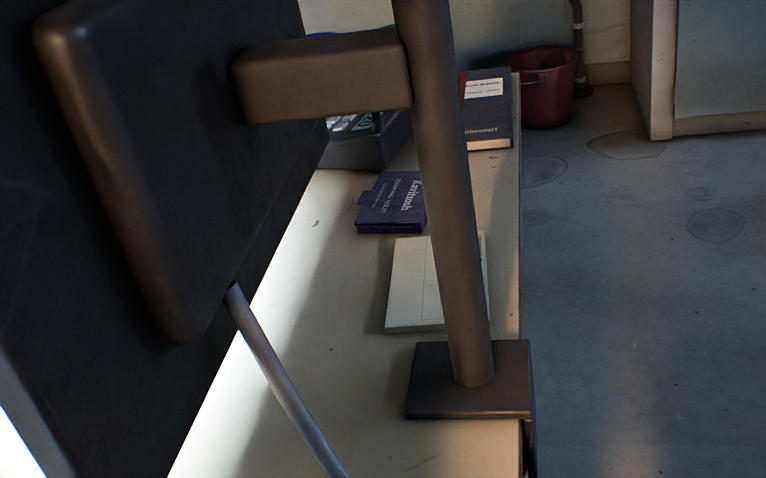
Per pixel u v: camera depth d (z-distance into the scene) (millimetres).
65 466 319
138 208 338
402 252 724
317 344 638
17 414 303
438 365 578
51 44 295
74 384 319
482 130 906
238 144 442
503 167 850
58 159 318
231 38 442
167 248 355
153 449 378
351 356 617
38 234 302
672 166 2250
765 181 2092
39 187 305
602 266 1892
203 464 544
